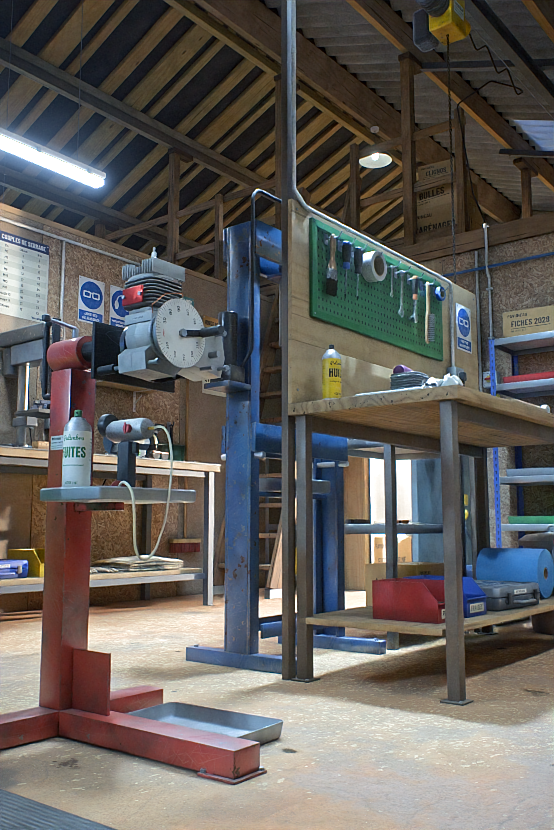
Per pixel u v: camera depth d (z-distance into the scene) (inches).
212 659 113.62
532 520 197.64
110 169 326.78
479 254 229.78
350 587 244.59
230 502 114.64
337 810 55.48
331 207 399.61
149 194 345.88
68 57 273.02
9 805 55.92
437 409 100.80
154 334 71.55
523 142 324.54
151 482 215.74
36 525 189.12
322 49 290.47
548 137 317.23
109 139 310.31
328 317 113.53
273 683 100.00
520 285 221.19
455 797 58.12
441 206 245.93
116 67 282.99
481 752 69.62
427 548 197.84
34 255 194.86
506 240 223.86
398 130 335.96
